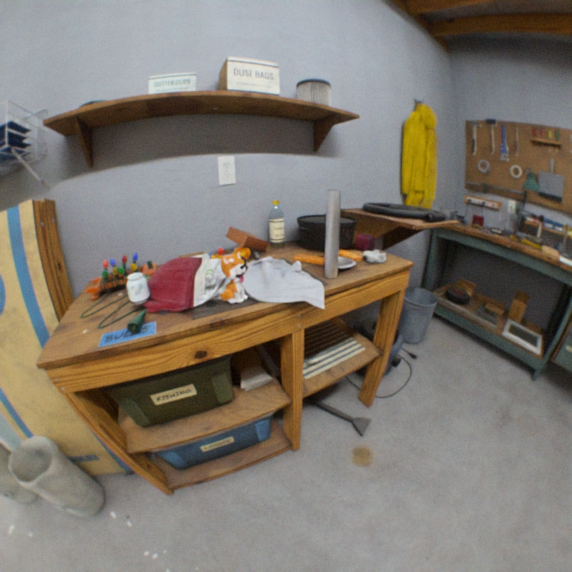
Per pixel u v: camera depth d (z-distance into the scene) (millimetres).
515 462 509
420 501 560
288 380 716
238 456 816
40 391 461
